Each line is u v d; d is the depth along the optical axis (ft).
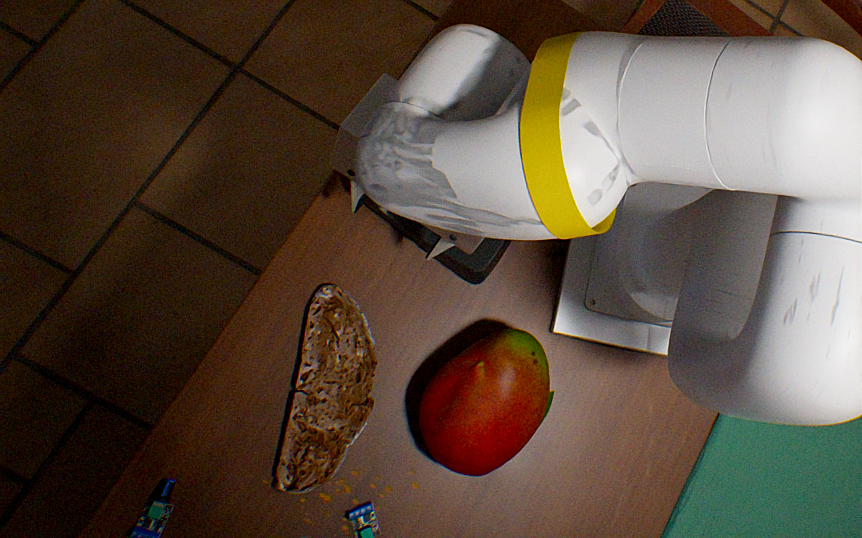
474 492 2.664
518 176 1.422
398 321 2.726
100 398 4.496
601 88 1.459
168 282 4.719
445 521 2.620
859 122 1.316
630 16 5.972
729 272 2.081
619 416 2.853
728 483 2.876
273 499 2.502
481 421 2.399
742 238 2.108
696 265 2.140
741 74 1.342
